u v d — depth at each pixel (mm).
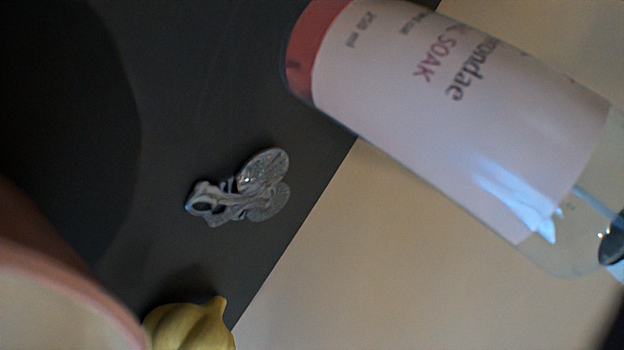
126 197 98
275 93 124
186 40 82
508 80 67
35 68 55
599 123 55
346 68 92
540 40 148
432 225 181
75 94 67
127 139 87
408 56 80
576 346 126
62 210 81
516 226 71
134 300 133
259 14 94
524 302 147
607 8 123
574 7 135
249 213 156
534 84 64
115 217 99
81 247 94
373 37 86
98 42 64
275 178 145
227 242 165
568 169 58
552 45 144
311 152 173
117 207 98
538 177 62
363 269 203
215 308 172
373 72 87
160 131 94
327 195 221
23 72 54
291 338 230
